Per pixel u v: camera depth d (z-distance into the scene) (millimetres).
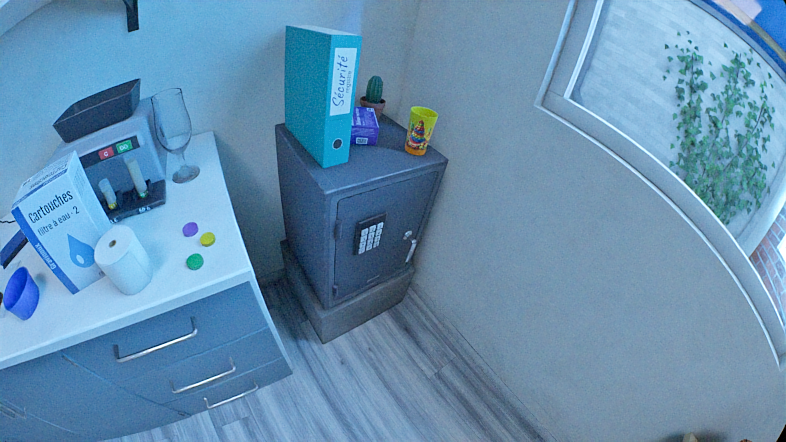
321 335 1044
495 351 1019
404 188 748
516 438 857
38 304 179
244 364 644
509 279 875
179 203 445
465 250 1024
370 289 1051
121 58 379
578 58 513
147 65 443
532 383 870
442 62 830
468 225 975
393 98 1041
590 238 593
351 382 1013
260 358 676
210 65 564
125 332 312
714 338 262
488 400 1006
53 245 185
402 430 881
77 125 266
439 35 793
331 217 637
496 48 651
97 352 277
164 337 387
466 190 935
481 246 949
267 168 902
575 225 625
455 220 1025
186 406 605
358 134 736
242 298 469
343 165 666
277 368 797
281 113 803
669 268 401
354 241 767
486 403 994
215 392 655
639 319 484
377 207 729
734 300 219
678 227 370
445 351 1184
